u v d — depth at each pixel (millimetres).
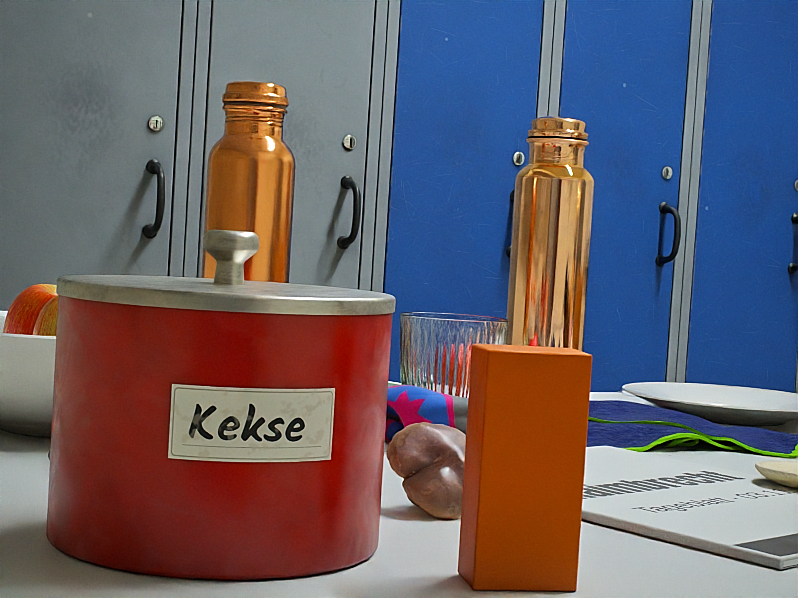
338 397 579
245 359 556
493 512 570
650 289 2354
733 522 721
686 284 2389
